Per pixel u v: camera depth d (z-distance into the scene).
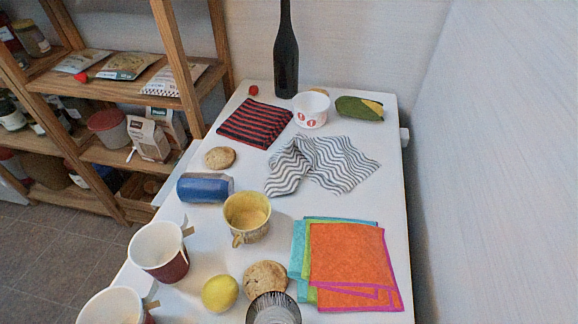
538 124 0.353
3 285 1.372
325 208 0.618
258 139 0.762
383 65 0.914
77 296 1.327
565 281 0.278
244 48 0.990
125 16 1.012
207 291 0.445
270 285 0.487
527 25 0.405
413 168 0.868
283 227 0.589
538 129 0.352
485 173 0.458
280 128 0.805
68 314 1.271
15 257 1.476
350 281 0.477
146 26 1.020
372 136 0.780
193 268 0.532
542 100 0.352
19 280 1.388
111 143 1.199
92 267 1.426
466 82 0.583
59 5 1.015
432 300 0.582
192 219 0.609
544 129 0.341
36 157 1.482
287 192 0.640
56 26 1.069
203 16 0.943
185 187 0.596
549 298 0.294
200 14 0.941
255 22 0.916
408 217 0.840
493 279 0.394
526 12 0.412
